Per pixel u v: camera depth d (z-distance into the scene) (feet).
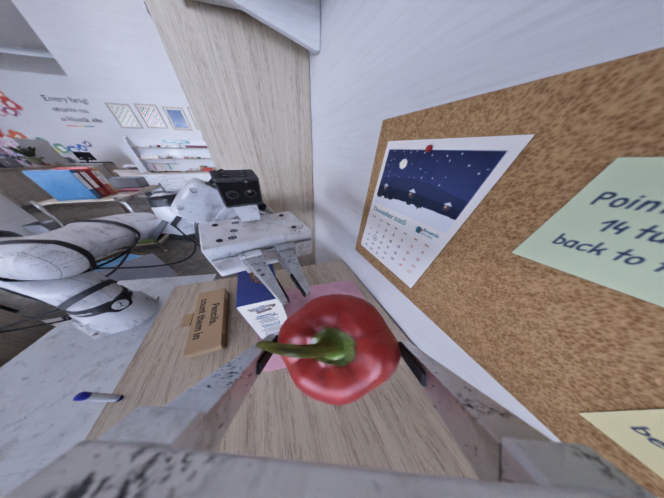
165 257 6.678
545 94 0.415
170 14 1.257
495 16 0.475
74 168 5.248
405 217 0.937
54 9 7.474
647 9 0.306
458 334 0.809
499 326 0.636
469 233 0.653
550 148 0.428
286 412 0.857
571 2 0.369
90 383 1.278
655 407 0.381
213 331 1.153
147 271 5.019
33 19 7.500
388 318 1.353
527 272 0.525
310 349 0.294
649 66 0.305
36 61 16.813
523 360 0.592
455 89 0.603
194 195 0.643
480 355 0.733
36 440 1.024
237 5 1.151
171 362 1.057
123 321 1.625
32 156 14.053
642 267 0.354
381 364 0.297
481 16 0.500
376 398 0.908
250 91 1.649
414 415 0.850
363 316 0.331
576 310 0.453
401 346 0.358
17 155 14.871
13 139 14.080
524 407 0.647
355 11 0.943
